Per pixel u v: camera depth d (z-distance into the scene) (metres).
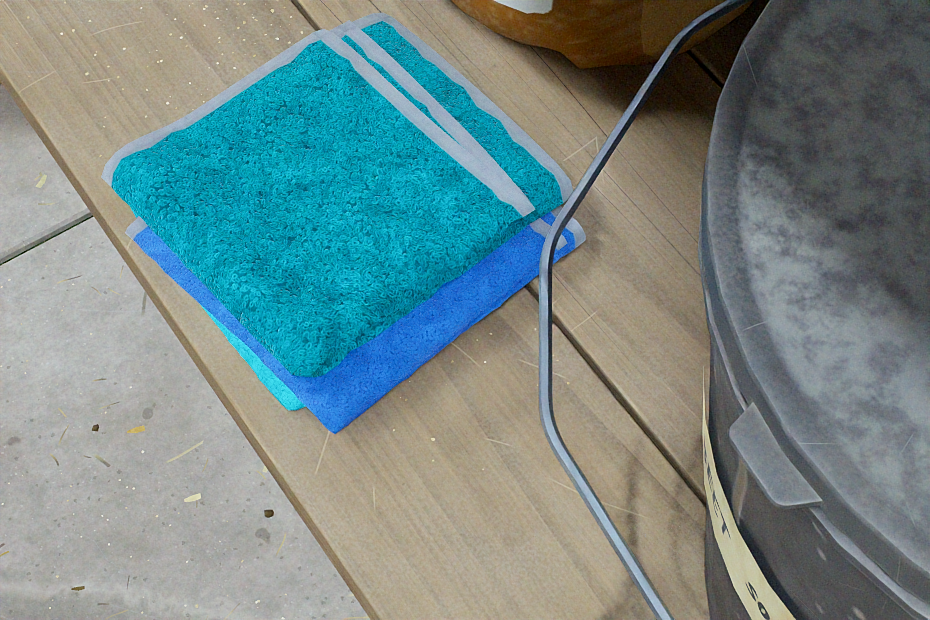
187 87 0.834
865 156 0.504
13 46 0.849
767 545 0.537
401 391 0.750
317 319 0.729
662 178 0.802
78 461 0.967
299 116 0.784
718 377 0.538
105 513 0.951
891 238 0.490
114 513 0.951
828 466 0.454
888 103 0.514
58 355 1.001
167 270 0.768
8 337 1.007
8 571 0.935
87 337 1.006
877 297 0.481
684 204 0.795
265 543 0.940
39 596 0.927
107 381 0.991
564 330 0.768
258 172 0.770
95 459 0.967
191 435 0.973
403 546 0.714
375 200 0.761
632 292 0.772
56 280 1.026
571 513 0.720
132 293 1.020
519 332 0.763
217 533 0.943
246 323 0.735
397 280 0.741
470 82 0.810
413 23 0.851
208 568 0.933
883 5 0.532
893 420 0.462
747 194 0.498
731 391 0.491
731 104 0.513
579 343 0.761
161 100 0.830
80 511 0.952
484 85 0.831
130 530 0.945
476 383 0.751
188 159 0.772
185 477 0.960
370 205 0.760
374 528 0.718
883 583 0.459
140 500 0.954
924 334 0.475
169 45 0.847
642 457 0.732
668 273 0.777
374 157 0.772
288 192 0.764
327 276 0.742
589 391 0.748
